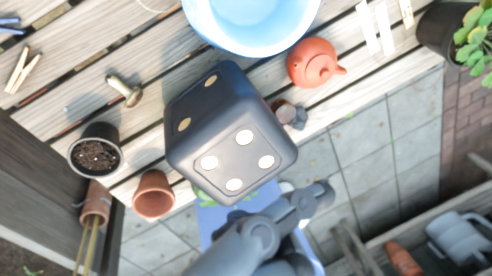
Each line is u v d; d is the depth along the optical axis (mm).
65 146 456
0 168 913
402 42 503
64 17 355
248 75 465
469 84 1762
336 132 1710
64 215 1049
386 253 2139
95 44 382
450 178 2358
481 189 2055
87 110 431
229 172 374
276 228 146
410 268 1947
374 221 2453
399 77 548
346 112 565
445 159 2176
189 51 419
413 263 1972
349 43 477
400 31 489
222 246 136
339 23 452
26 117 415
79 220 1106
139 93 406
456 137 2047
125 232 1754
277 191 1280
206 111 351
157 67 421
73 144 387
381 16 462
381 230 2581
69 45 375
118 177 518
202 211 1260
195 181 369
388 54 509
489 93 1858
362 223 2420
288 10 381
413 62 535
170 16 386
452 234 2029
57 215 1020
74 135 449
